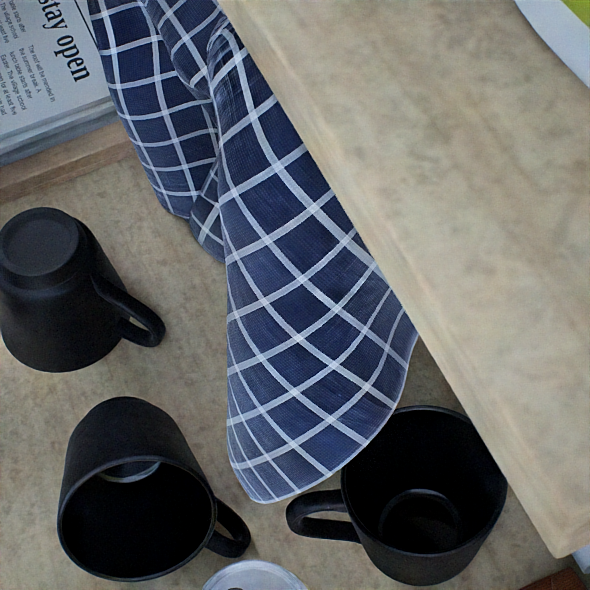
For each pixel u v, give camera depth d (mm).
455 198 261
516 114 273
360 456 683
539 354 239
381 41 288
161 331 797
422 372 793
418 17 292
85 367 810
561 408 232
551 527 229
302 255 500
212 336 818
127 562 711
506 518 733
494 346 240
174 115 666
